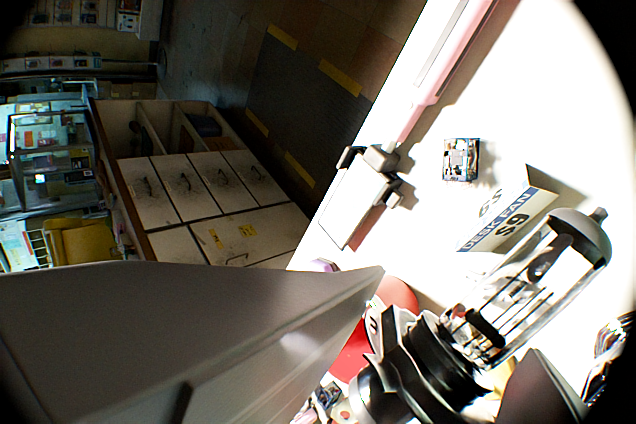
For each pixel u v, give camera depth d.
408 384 0.058
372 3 1.183
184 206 1.383
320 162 1.599
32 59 2.290
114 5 2.591
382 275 0.080
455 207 0.276
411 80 0.253
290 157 1.779
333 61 1.404
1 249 4.065
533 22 0.195
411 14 1.074
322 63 1.454
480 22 0.210
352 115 1.382
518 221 0.224
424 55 0.240
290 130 1.732
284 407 0.052
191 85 2.641
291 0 1.522
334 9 1.332
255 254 1.329
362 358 0.327
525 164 0.224
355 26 1.271
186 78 2.698
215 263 1.222
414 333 0.071
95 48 2.781
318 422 0.532
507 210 0.204
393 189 0.304
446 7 0.242
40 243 4.285
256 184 1.691
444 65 0.232
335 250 0.410
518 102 0.219
